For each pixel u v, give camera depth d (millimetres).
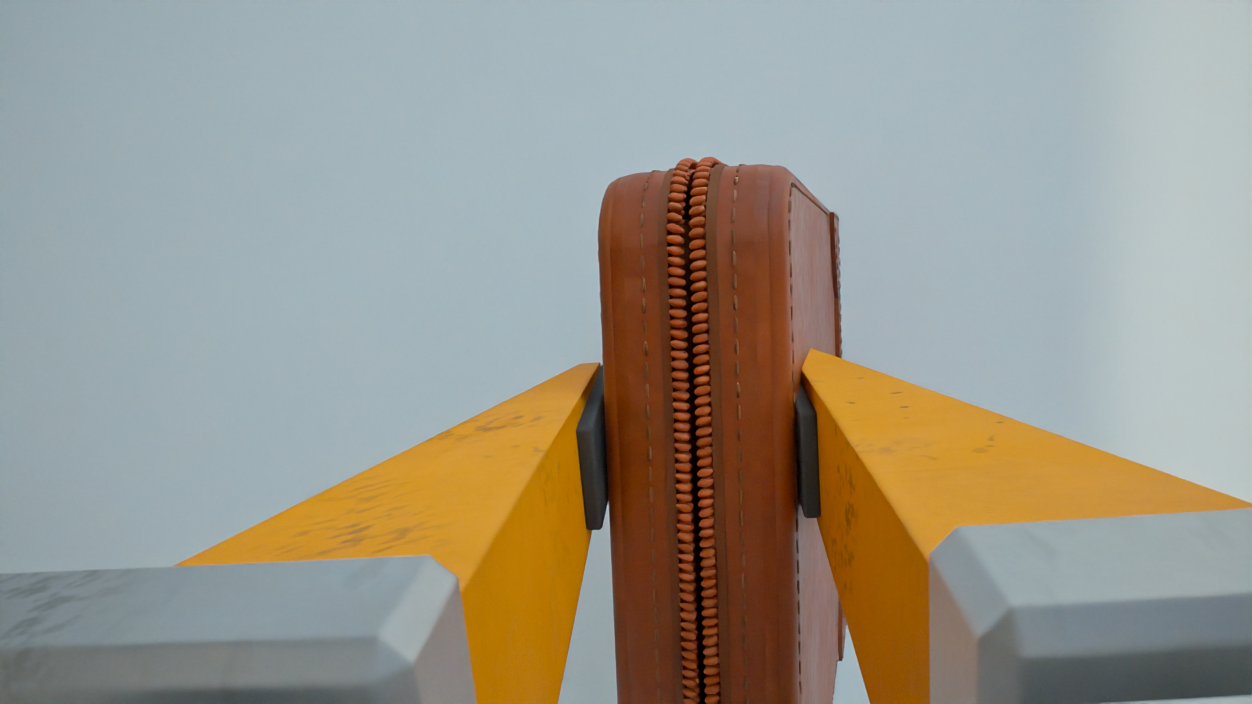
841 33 210
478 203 239
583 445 110
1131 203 197
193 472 271
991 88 203
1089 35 196
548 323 236
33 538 291
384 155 245
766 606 112
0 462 292
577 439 111
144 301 270
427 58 239
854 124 211
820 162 214
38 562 292
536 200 234
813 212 148
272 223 256
